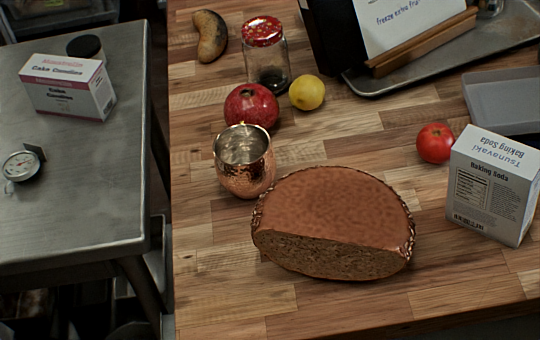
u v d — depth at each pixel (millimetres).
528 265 980
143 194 1180
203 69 1360
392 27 1258
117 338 1733
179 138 1242
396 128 1190
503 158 921
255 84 1192
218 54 1365
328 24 1199
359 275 974
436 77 1262
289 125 1228
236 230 1091
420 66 1281
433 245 1025
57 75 1262
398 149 1158
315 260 973
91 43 1393
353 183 1012
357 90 1227
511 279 969
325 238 938
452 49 1301
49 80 1267
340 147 1178
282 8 1460
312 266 983
